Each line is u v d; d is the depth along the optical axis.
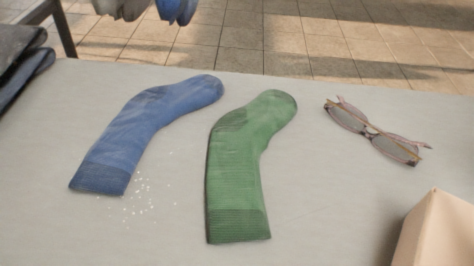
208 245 0.291
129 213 0.309
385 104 0.460
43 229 0.292
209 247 0.289
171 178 0.343
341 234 0.306
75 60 0.496
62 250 0.279
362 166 0.371
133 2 0.663
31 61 0.434
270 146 0.386
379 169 0.369
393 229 0.313
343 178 0.356
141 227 0.299
